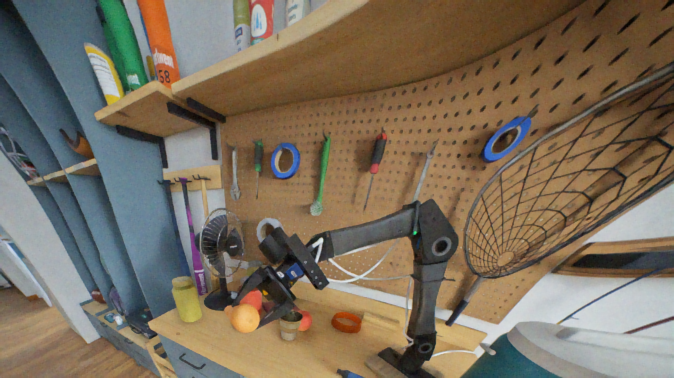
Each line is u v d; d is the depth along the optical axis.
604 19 0.308
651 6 0.301
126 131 0.672
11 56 0.657
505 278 0.503
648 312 0.434
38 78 0.695
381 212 0.588
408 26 0.297
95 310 1.644
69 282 1.568
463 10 0.288
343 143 0.524
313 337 0.692
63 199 1.075
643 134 0.331
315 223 0.714
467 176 0.431
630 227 0.385
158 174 0.893
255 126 0.600
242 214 0.837
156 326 0.707
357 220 0.638
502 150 0.381
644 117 0.326
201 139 0.735
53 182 1.008
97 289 1.653
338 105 0.472
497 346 0.312
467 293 0.570
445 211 0.498
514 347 0.281
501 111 0.359
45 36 0.509
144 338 1.332
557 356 0.224
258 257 0.931
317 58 0.350
